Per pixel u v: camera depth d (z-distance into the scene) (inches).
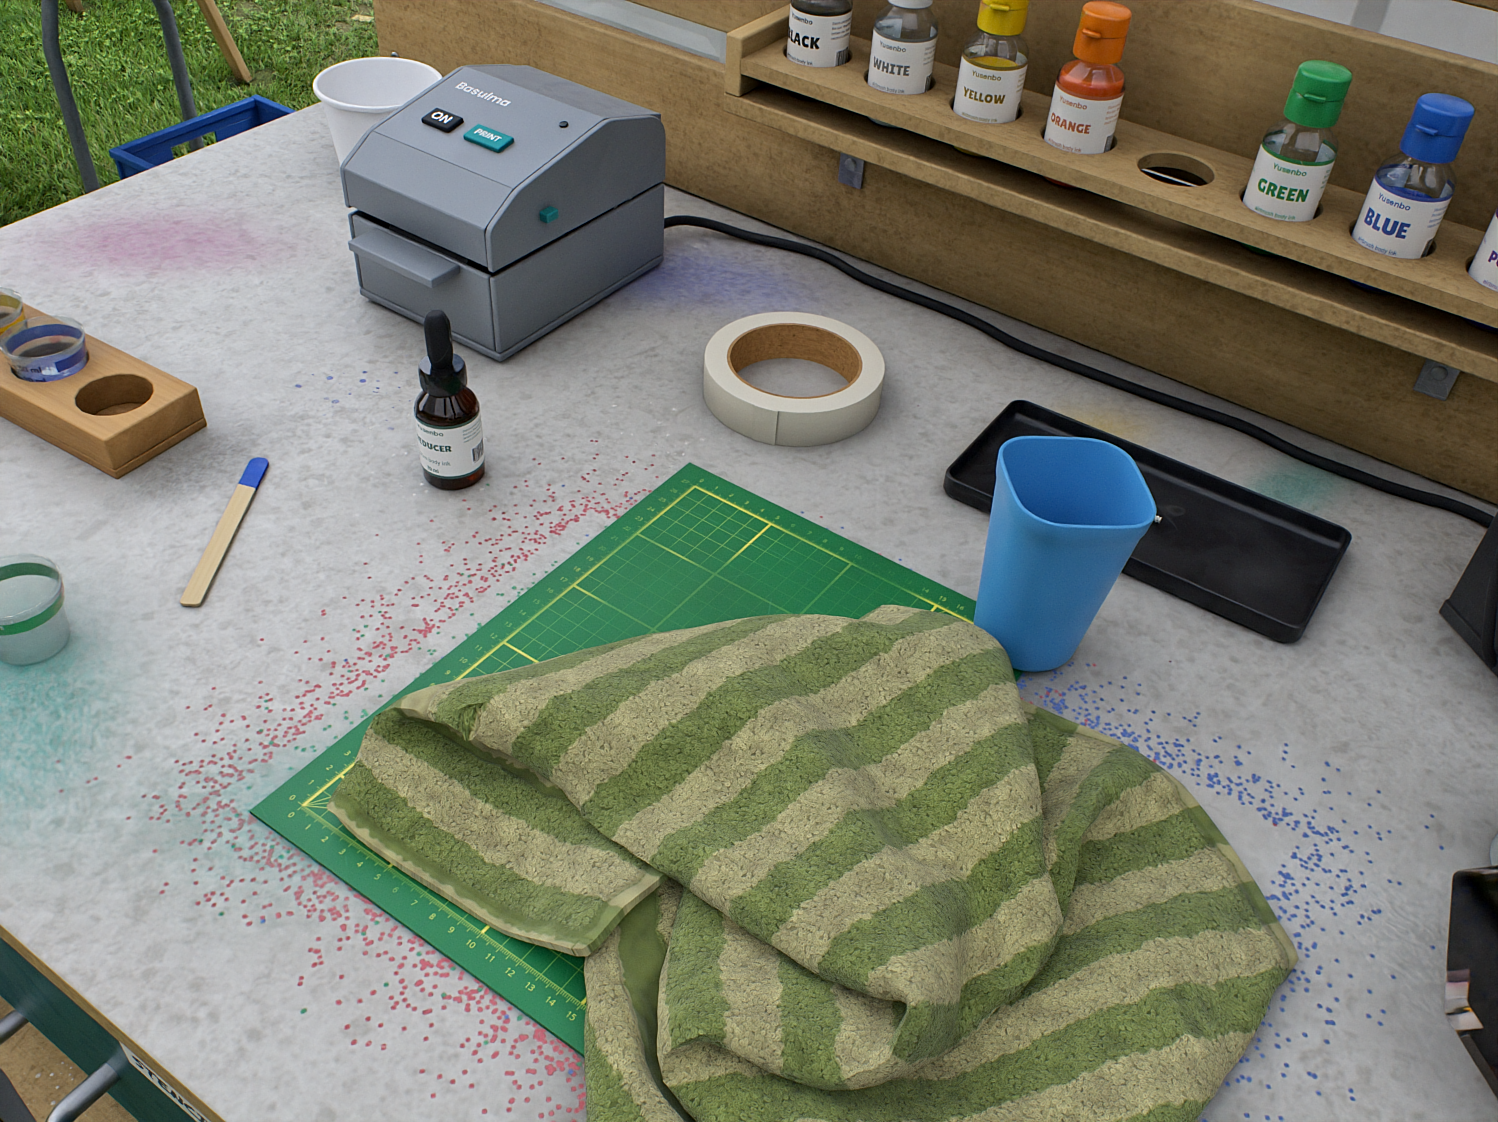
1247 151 28.72
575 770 20.91
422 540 26.87
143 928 20.05
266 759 22.55
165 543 26.35
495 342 31.14
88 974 19.45
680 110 37.05
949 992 18.07
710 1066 17.91
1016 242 33.16
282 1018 19.12
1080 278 32.66
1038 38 30.06
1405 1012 20.26
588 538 27.21
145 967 19.58
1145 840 22.16
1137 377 32.86
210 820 21.56
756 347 32.05
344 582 25.84
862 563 26.97
